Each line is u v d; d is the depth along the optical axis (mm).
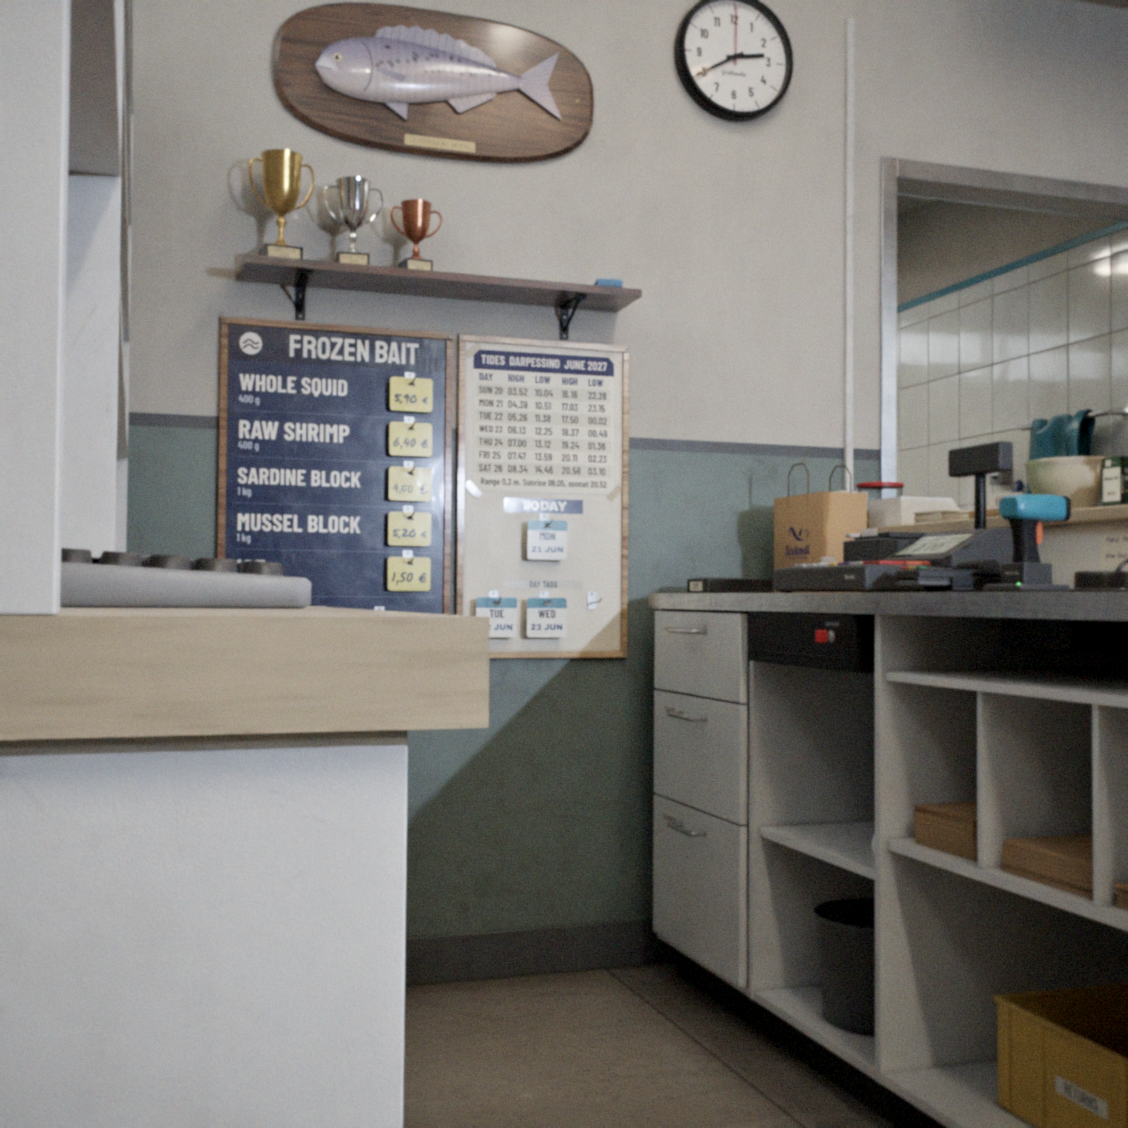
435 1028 2738
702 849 2852
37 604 319
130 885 333
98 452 1211
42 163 322
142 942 334
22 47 321
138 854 334
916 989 2228
